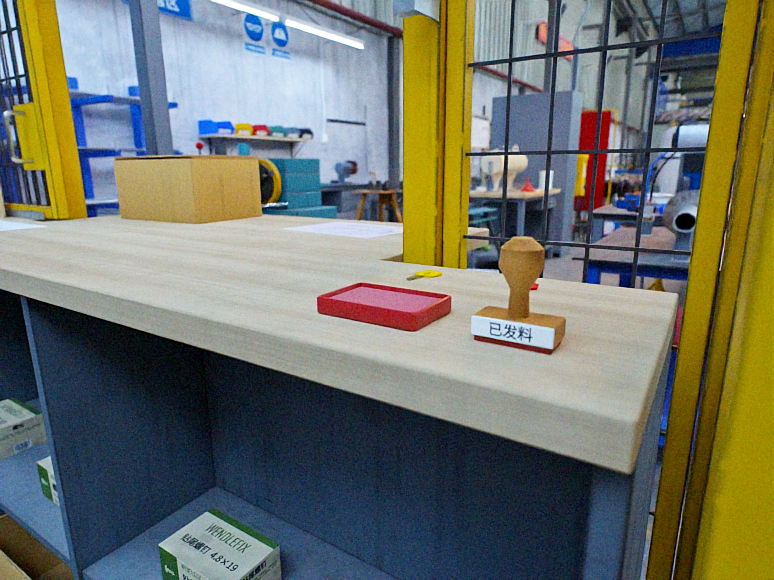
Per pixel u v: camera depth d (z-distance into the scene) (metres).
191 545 0.672
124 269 0.566
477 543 0.608
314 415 0.722
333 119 5.919
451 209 0.615
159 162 1.033
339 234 0.840
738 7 0.428
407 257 0.650
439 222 0.623
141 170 1.068
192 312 0.396
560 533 0.544
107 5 3.665
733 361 0.190
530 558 0.571
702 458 0.505
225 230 0.911
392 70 6.683
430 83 0.583
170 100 4.170
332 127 5.929
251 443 0.820
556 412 0.244
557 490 0.535
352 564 0.721
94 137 3.704
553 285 0.473
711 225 0.471
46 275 0.537
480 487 0.589
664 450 0.536
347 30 5.938
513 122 5.634
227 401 0.833
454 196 0.609
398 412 0.634
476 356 0.298
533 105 5.478
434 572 0.656
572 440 0.242
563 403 0.241
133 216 1.116
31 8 1.000
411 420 0.625
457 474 0.603
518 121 5.602
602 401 0.240
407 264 0.581
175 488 0.831
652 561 0.567
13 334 1.195
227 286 0.480
